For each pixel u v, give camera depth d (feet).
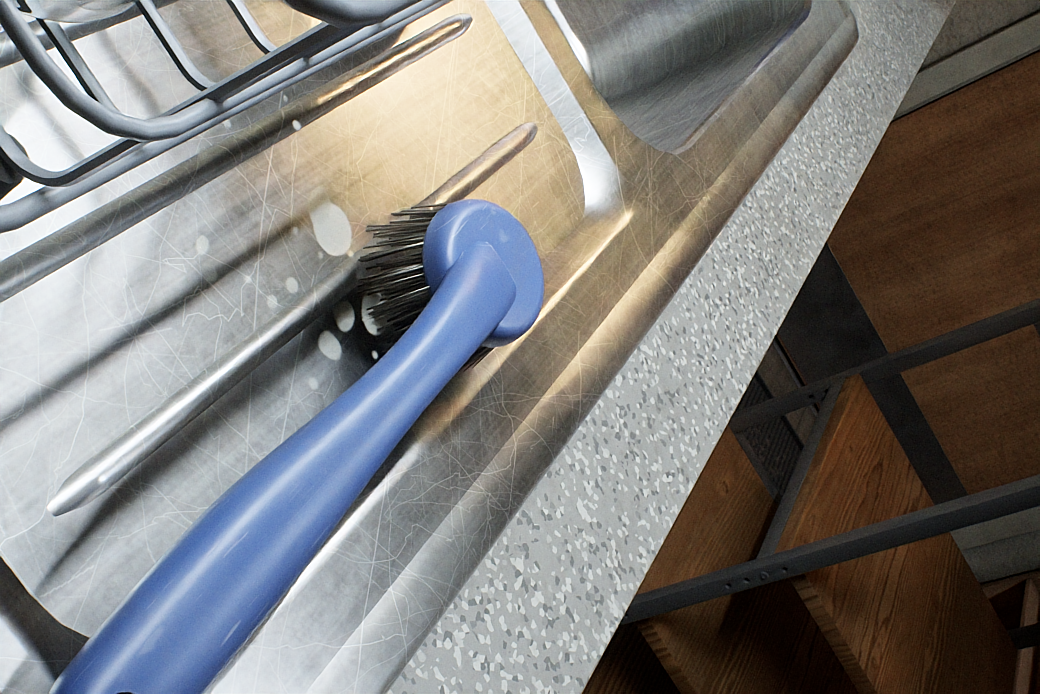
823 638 6.361
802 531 4.947
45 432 0.900
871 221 8.492
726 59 2.427
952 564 6.035
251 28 1.091
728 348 1.740
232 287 1.086
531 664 1.197
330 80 1.288
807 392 6.119
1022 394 8.636
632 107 2.459
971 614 6.003
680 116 2.084
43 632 0.833
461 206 1.173
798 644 6.142
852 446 5.602
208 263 1.074
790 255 2.020
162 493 0.959
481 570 1.188
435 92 1.426
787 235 2.038
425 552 1.124
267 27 1.240
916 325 8.700
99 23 1.064
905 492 5.892
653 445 1.502
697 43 2.652
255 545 0.901
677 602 5.043
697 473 1.559
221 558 0.880
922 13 3.222
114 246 1.004
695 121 1.972
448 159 1.401
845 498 5.359
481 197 1.425
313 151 1.229
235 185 1.131
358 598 1.046
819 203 2.198
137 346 0.988
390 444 1.008
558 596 1.264
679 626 5.398
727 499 6.093
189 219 1.075
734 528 6.049
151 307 1.011
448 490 1.179
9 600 0.818
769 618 6.012
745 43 2.500
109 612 0.890
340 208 1.231
